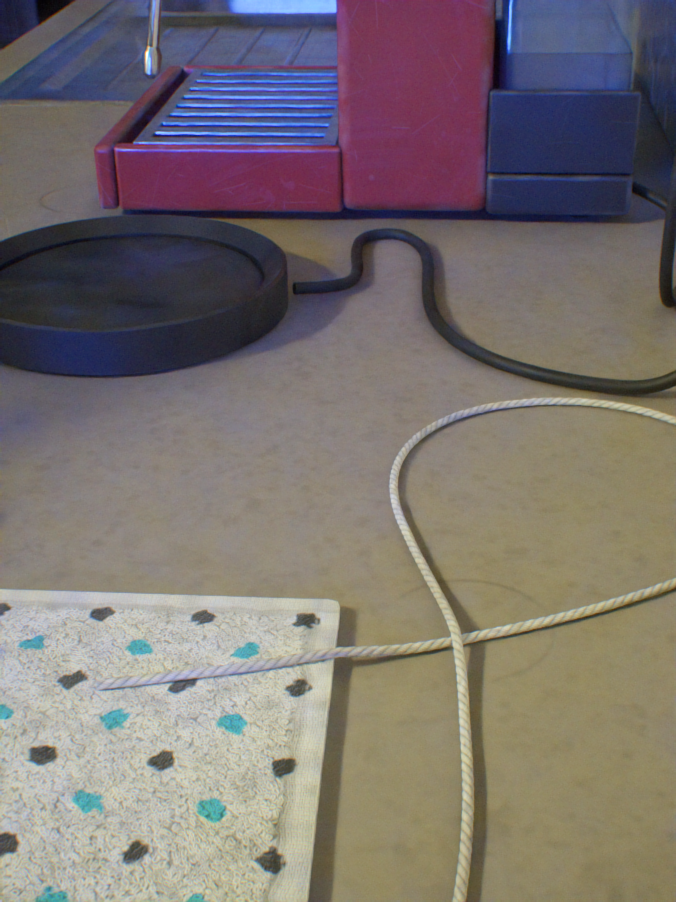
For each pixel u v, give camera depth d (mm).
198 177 750
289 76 893
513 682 388
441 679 390
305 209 753
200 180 750
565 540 456
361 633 410
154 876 319
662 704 378
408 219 761
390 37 704
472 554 449
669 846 330
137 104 829
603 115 714
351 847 331
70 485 495
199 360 586
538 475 496
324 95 844
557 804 343
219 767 352
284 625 408
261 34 1262
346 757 361
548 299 650
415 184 741
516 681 388
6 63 1149
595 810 341
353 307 645
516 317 630
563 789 348
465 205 744
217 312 583
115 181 757
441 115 721
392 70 712
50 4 6324
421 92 716
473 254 708
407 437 524
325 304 649
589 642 404
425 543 455
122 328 568
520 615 417
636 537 457
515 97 713
